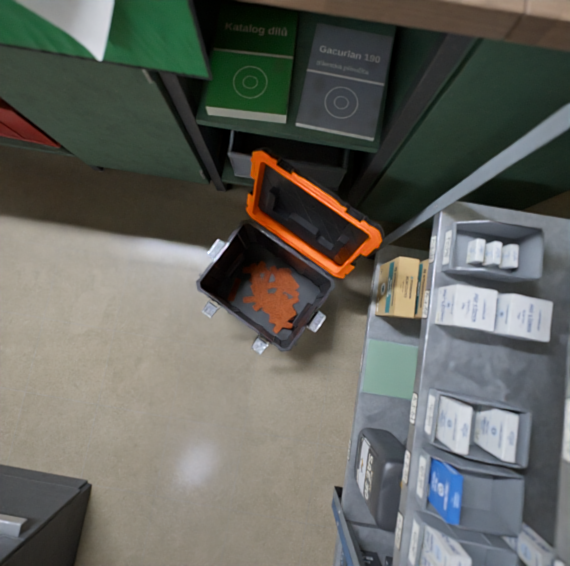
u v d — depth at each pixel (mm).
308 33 832
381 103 811
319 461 1189
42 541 939
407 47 841
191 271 1266
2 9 494
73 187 1302
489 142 691
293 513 1169
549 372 660
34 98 796
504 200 942
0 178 1305
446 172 843
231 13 800
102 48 477
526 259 644
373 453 901
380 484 815
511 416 566
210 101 774
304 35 831
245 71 783
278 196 860
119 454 1189
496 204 977
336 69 806
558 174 766
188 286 1259
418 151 770
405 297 932
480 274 648
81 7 440
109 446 1192
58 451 1190
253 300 1243
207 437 1197
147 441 1195
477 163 777
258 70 783
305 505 1172
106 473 1182
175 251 1274
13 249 1273
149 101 726
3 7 490
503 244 686
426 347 665
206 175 1116
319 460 1190
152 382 1218
